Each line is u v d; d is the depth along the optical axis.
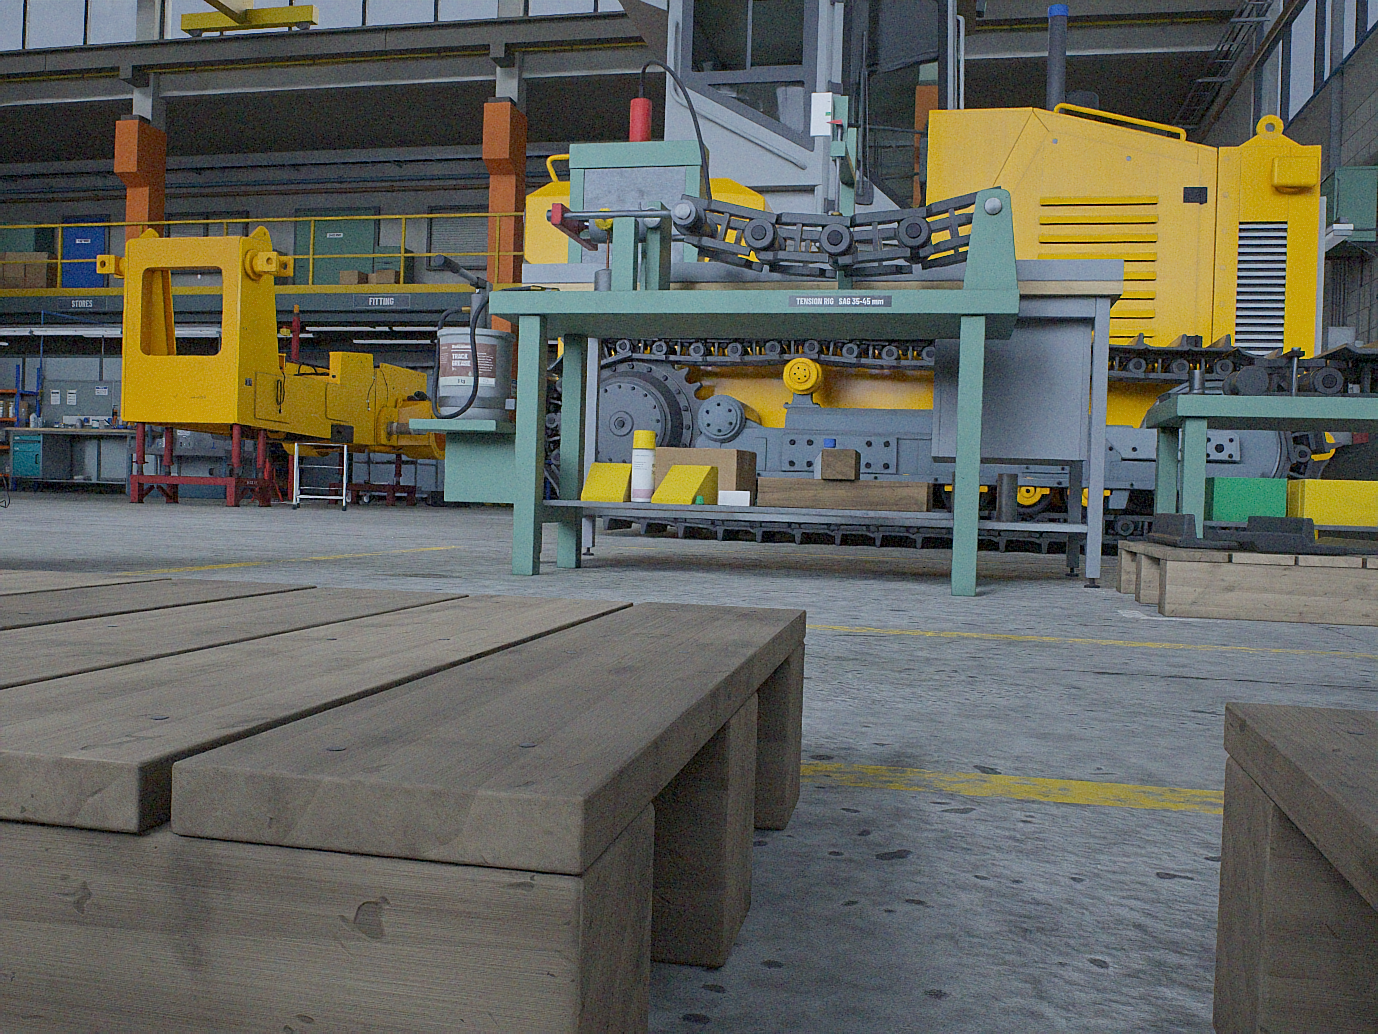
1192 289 6.286
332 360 12.783
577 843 0.324
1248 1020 0.451
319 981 0.341
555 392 6.580
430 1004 0.334
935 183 6.571
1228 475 5.791
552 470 6.576
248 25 17.718
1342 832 0.343
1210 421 3.570
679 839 0.576
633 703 0.473
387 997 0.337
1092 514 3.463
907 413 6.180
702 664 0.590
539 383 3.244
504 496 3.469
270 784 0.341
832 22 6.589
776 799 0.819
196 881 0.348
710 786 0.573
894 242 6.668
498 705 0.458
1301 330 6.170
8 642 0.589
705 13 7.250
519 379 3.244
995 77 16.708
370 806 0.335
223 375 10.952
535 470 3.240
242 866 0.345
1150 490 6.001
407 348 21.136
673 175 4.000
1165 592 2.600
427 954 0.334
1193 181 6.277
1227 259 6.241
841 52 6.564
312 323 18.441
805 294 3.059
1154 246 6.323
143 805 0.349
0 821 0.361
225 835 0.344
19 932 0.360
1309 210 6.153
